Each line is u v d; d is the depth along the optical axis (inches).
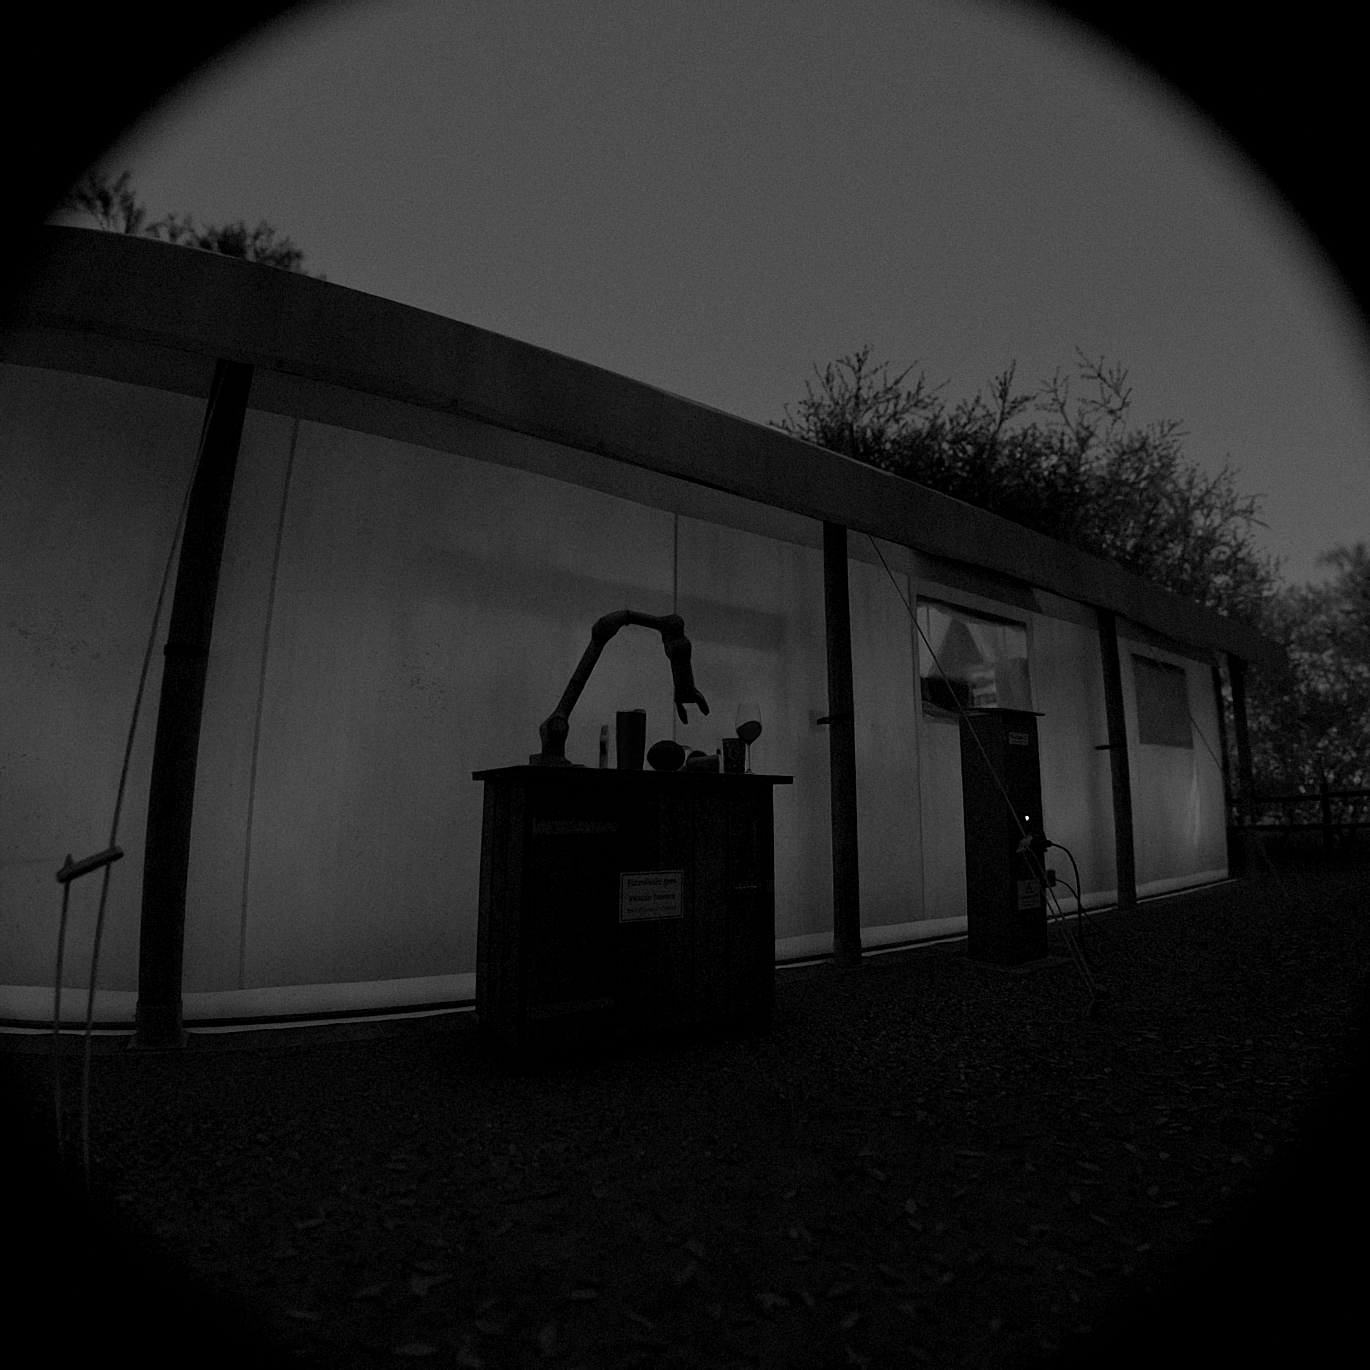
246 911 77.24
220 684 79.13
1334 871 218.03
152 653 75.67
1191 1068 60.66
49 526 70.89
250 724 80.37
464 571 96.82
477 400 79.32
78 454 73.19
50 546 70.79
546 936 67.06
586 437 86.48
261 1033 71.59
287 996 77.89
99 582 73.34
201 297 64.80
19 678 67.78
